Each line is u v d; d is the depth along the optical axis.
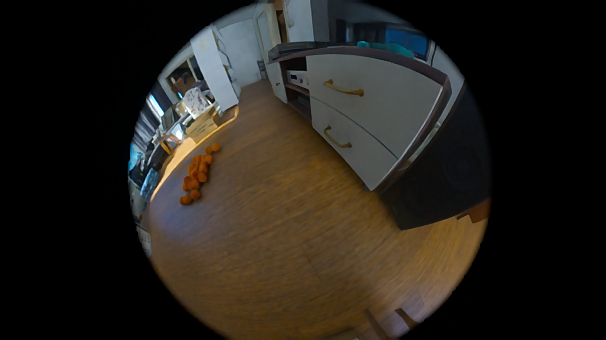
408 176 0.276
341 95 0.268
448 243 0.244
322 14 0.166
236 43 1.284
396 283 0.246
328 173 0.565
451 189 0.130
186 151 0.967
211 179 0.619
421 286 0.185
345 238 0.399
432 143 0.161
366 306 0.217
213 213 0.485
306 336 0.145
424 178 0.216
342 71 0.204
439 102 0.081
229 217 0.472
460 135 0.079
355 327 0.155
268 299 0.265
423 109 0.102
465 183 0.087
